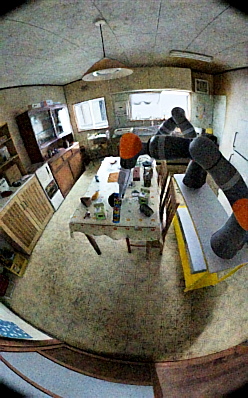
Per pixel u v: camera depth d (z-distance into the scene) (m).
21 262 1.399
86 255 1.531
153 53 1.183
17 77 0.885
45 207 1.914
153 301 1.042
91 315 0.966
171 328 0.790
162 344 0.674
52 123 2.018
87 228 1.044
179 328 0.772
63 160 2.363
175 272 1.244
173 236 1.606
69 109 2.825
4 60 0.367
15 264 1.301
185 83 1.847
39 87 1.667
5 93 1.010
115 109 2.665
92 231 1.046
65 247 1.638
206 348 0.511
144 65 1.817
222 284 0.994
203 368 0.324
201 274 1.039
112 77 0.919
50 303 1.035
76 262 1.460
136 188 1.302
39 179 1.753
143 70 1.819
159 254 1.432
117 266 1.392
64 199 2.481
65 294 1.139
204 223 0.911
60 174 2.350
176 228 1.521
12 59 0.438
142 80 1.979
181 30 0.454
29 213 1.567
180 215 1.540
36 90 1.626
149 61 1.566
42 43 0.448
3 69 0.500
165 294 1.078
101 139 3.358
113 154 3.622
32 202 1.628
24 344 0.322
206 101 2.216
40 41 0.402
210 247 0.751
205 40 0.508
